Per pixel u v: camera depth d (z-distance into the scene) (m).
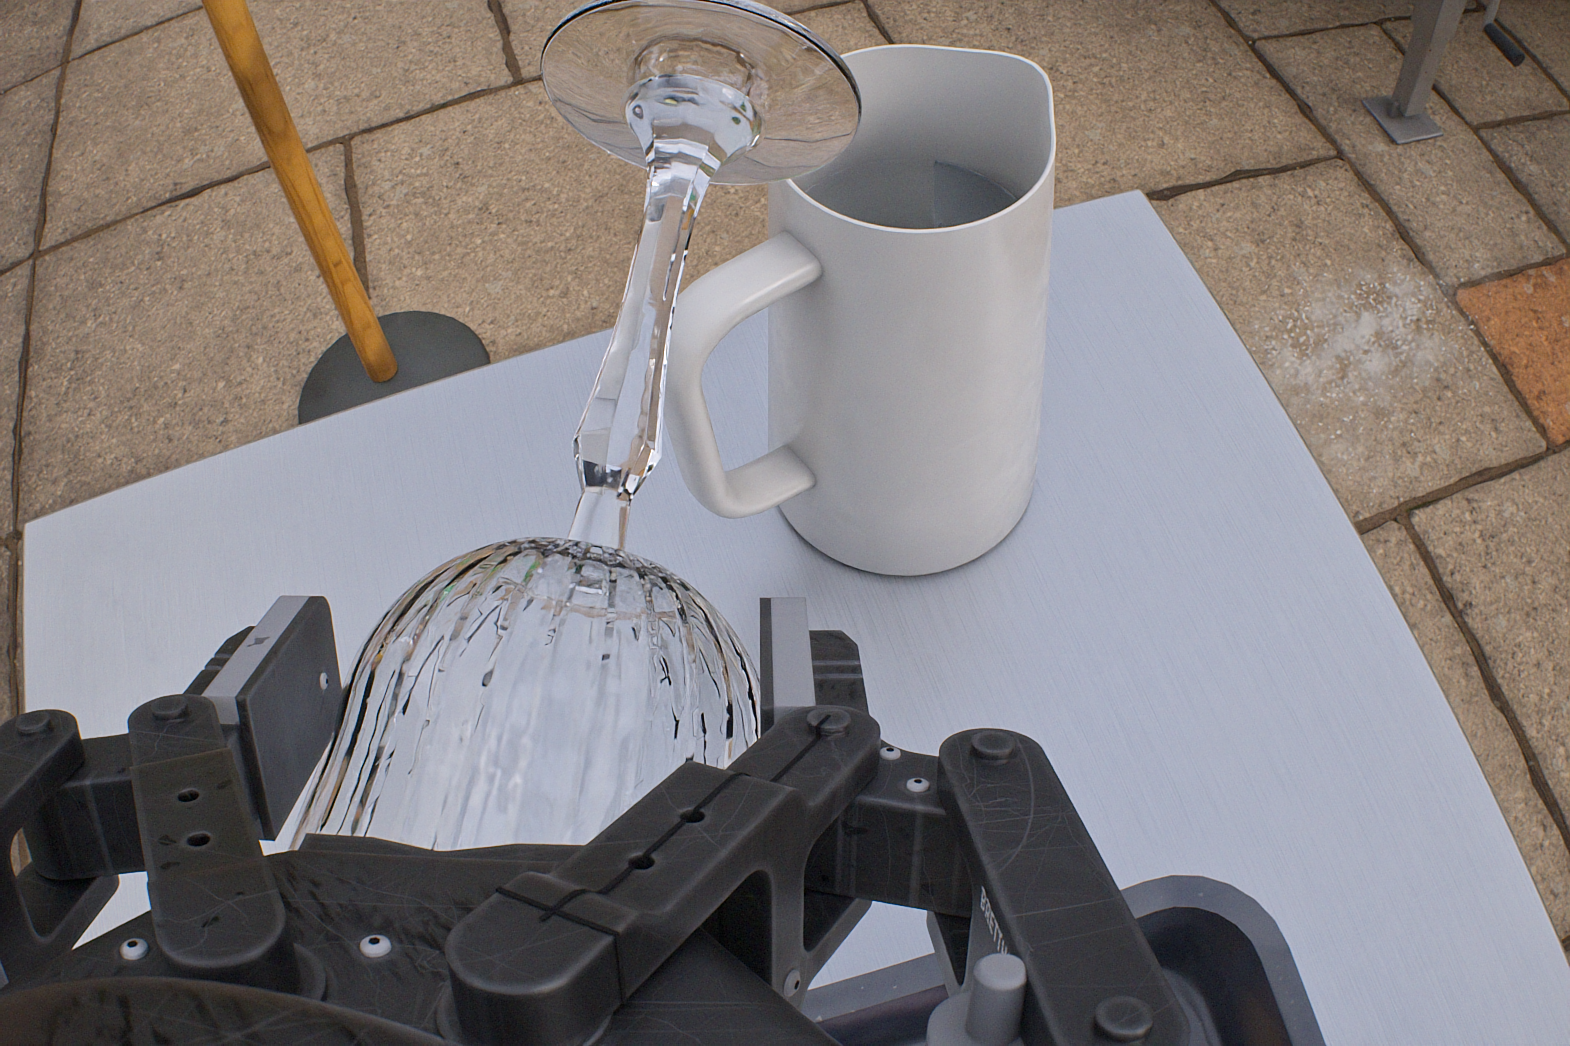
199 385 1.762
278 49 2.174
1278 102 1.940
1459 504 1.536
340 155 1.993
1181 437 0.563
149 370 1.786
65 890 0.143
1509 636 1.435
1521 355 1.655
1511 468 1.564
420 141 1.992
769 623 0.180
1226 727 0.492
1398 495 1.550
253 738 0.159
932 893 0.146
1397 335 1.683
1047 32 2.044
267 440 0.593
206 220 1.944
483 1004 0.095
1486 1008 0.420
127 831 0.146
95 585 0.557
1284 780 0.478
